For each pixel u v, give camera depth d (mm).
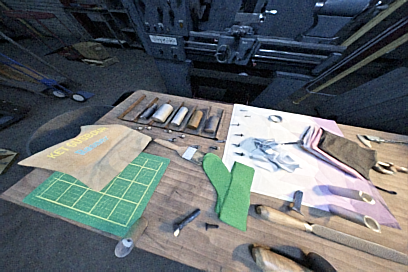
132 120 291
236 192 200
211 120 271
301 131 314
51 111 1403
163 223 179
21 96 1570
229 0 750
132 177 219
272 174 234
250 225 182
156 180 218
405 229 186
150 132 294
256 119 339
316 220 189
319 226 176
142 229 160
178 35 795
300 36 716
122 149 247
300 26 793
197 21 843
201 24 919
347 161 243
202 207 195
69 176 216
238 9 782
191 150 255
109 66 2285
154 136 287
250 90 1464
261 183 222
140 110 313
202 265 153
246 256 160
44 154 190
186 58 987
